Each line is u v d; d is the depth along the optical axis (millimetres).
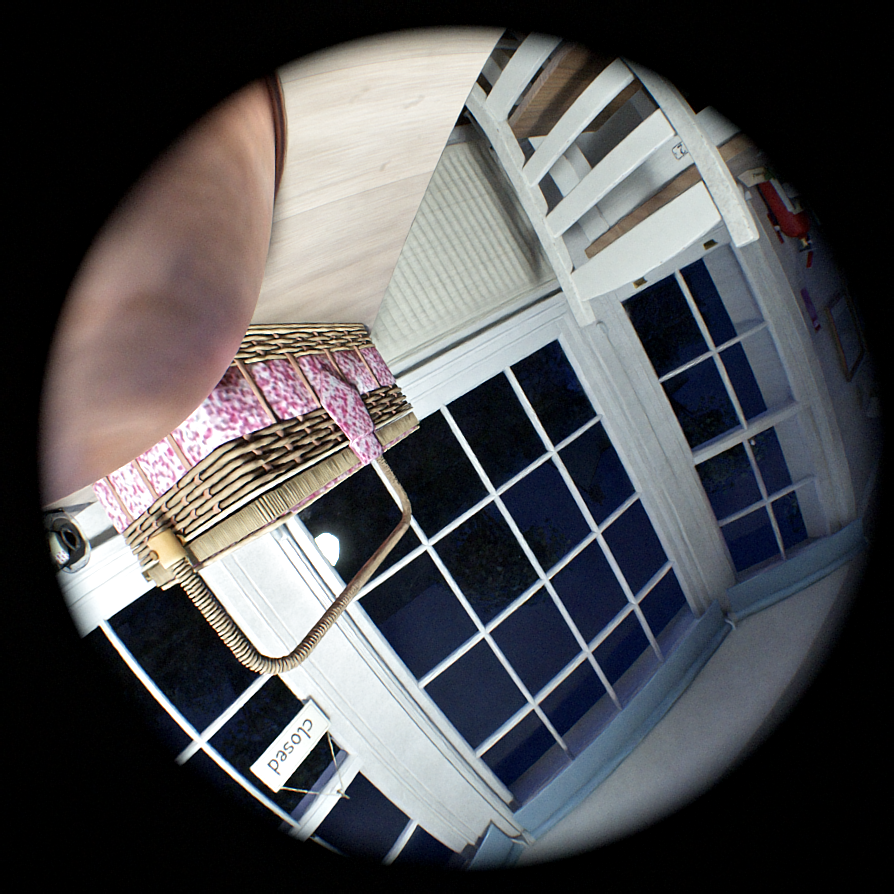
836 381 1406
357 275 310
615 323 1445
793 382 1400
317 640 308
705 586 1631
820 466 1503
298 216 191
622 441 1530
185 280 86
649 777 1201
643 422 1502
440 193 1121
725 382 1460
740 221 427
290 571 1007
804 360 1349
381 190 211
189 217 79
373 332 1024
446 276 1112
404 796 1083
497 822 1180
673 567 1638
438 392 1251
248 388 253
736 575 1700
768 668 1308
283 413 272
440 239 1118
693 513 1504
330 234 227
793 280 1309
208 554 256
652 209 764
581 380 1494
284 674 944
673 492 1549
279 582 990
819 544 1462
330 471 291
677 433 1530
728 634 1578
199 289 92
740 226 431
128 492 259
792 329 1329
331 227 220
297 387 297
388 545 445
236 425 230
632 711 1368
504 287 1183
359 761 985
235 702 834
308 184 171
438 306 1102
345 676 1031
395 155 185
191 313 93
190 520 249
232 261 102
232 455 220
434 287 1096
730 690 1334
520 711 1324
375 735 1033
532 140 911
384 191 213
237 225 99
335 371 354
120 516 276
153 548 232
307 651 295
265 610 951
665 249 538
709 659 1525
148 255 72
